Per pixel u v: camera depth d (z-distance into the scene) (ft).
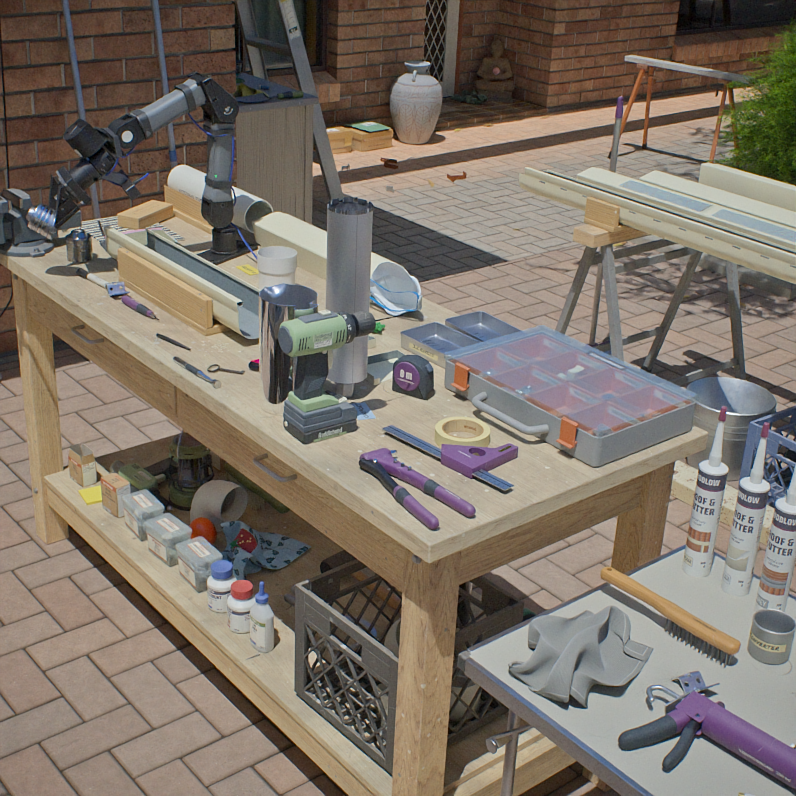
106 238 9.750
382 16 25.592
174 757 9.012
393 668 7.543
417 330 8.755
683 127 28.945
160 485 11.142
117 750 9.046
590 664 6.302
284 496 7.837
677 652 6.608
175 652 10.122
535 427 7.365
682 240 12.240
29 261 9.939
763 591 6.887
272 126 16.582
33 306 10.375
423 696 7.068
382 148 25.788
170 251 9.743
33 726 9.237
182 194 11.051
